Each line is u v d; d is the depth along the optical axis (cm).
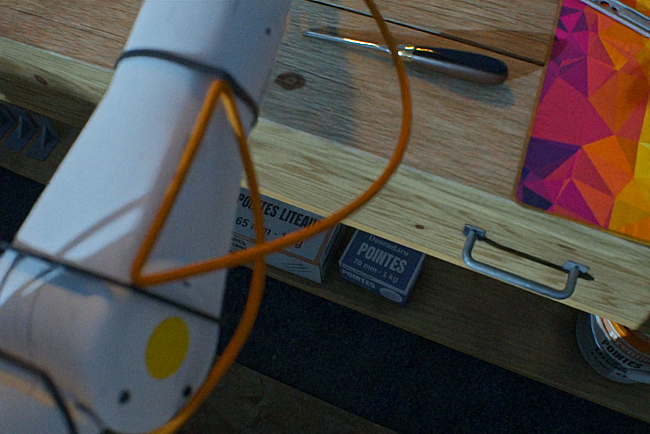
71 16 70.1
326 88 62.3
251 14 31.9
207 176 30.3
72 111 81.9
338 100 61.5
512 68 62.5
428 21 66.4
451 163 57.1
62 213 28.7
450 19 66.4
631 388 107.0
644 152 56.5
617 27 64.7
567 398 128.3
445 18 66.5
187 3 30.8
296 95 62.1
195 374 31.0
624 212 53.5
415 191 59.8
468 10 67.0
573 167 56.1
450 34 65.3
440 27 65.8
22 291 28.1
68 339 26.0
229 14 31.2
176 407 30.0
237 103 31.7
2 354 24.5
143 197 27.8
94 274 26.1
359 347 136.5
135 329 26.7
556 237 56.1
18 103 88.1
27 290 28.0
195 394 30.0
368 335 137.8
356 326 138.9
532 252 63.1
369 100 61.3
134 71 30.5
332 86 62.4
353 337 137.7
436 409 128.9
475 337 113.5
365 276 114.3
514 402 128.6
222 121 31.0
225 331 139.9
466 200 57.4
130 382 26.9
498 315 115.4
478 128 59.0
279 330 139.4
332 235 115.9
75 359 25.5
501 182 55.9
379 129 59.5
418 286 119.1
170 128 29.2
